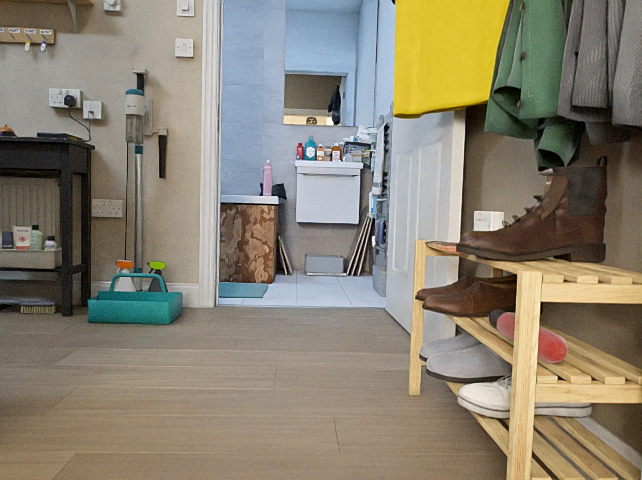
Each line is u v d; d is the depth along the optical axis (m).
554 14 0.995
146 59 2.522
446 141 1.745
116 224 2.566
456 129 1.680
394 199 2.505
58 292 2.559
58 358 1.709
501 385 1.043
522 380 0.773
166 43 2.522
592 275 0.778
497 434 0.934
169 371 1.612
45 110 2.514
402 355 1.865
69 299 2.312
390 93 3.502
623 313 0.955
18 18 2.480
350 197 3.851
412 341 1.459
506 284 1.267
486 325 1.126
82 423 1.221
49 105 2.476
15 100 2.504
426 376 1.639
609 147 1.012
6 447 1.094
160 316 2.215
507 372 1.220
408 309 2.190
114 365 1.654
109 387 1.460
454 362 1.215
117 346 1.868
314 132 4.158
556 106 0.978
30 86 2.503
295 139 4.155
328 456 1.097
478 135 1.749
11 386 1.445
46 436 1.150
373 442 1.169
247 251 3.435
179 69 2.533
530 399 0.776
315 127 4.156
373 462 1.077
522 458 0.781
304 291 3.177
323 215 3.850
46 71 2.502
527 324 0.768
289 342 1.994
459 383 1.201
